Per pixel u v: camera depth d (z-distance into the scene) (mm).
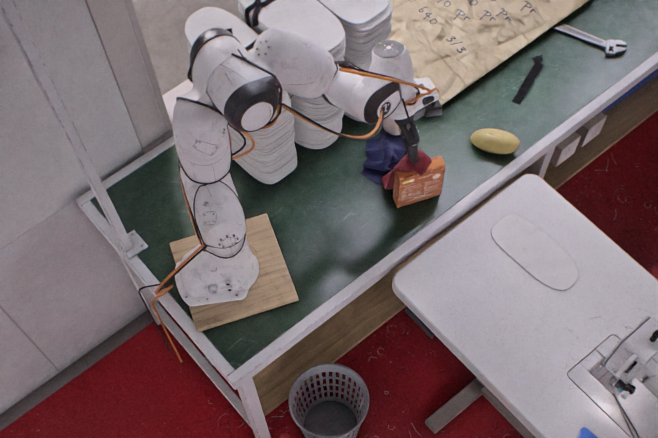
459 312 2051
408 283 2085
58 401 2791
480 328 2033
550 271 2086
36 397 2799
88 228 2354
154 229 2150
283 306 2056
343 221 2149
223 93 1442
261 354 2005
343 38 1898
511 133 2249
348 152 2234
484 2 2342
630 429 1918
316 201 2175
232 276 1978
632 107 2990
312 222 2150
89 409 2777
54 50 1810
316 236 2133
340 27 1911
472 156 2222
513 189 2189
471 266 2101
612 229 3014
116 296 2719
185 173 1620
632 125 2959
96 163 2173
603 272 2087
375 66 1715
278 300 2042
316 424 2738
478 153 2225
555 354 2002
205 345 2017
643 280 2077
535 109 2279
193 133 1504
